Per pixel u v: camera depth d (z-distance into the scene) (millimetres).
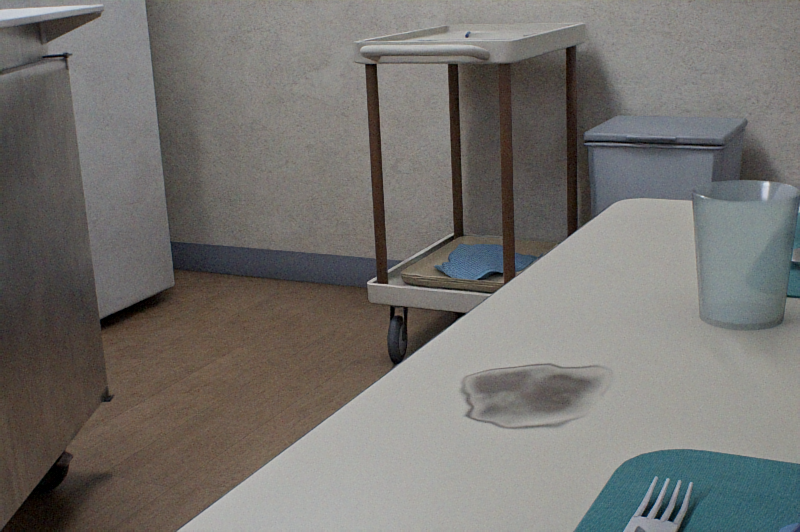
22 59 2023
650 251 1018
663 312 848
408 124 3381
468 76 3254
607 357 762
